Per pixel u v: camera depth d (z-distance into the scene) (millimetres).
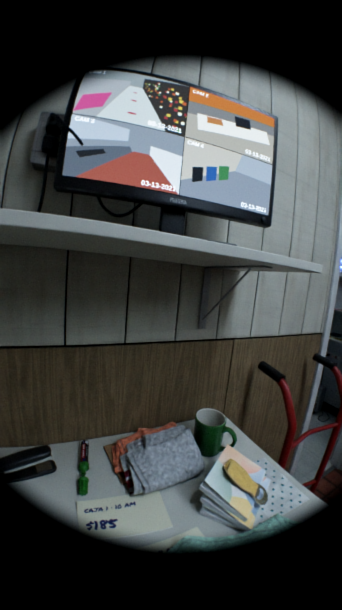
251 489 376
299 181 736
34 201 420
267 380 808
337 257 876
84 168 346
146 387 595
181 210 422
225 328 683
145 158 373
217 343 678
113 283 517
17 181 398
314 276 842
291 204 732
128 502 375
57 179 337
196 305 625
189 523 345
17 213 209
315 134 748
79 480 395
